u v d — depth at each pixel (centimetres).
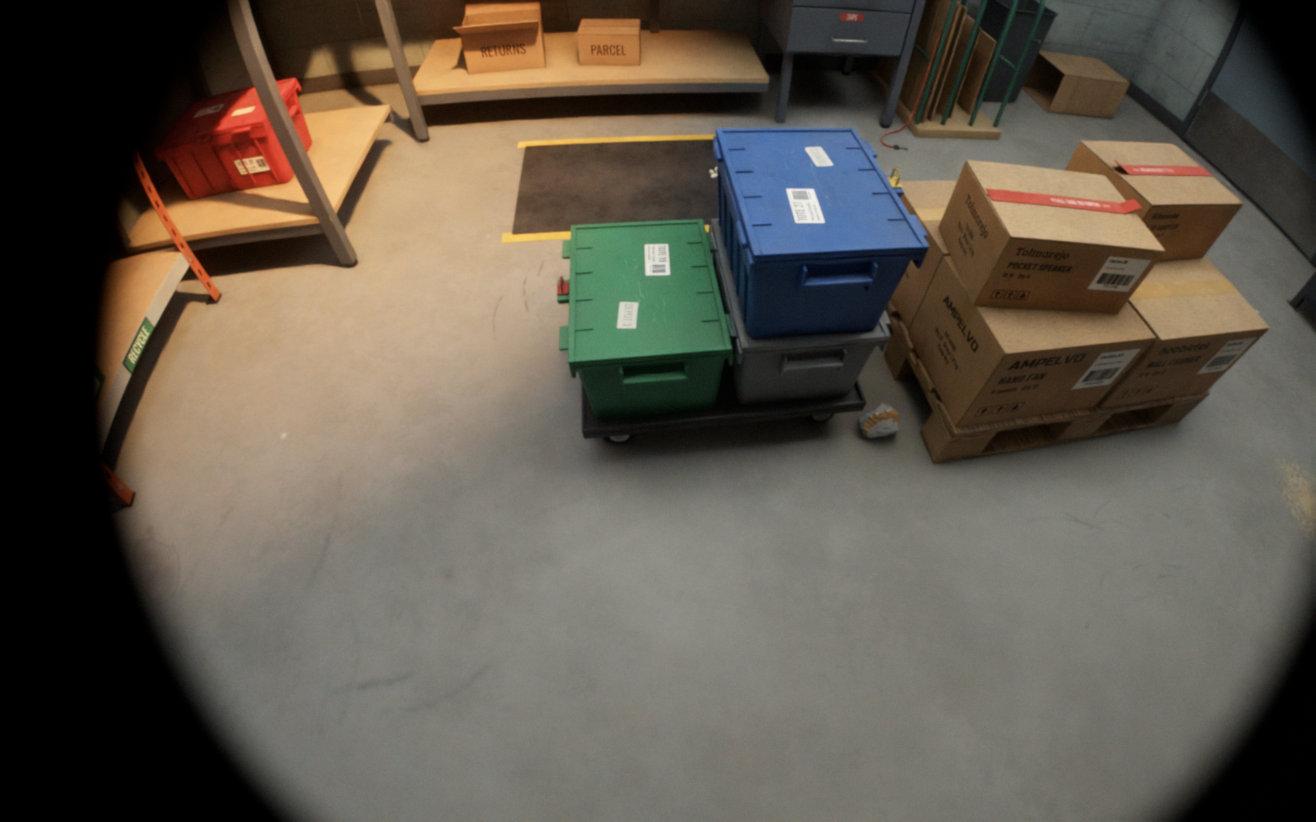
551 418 130.4
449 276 158.6
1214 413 146.4
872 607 107.9
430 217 175.6
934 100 229.0
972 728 94.5
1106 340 105.6
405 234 169.5
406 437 124.2
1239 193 237.6
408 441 123.5
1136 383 120.3
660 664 98.8
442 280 157.3
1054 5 257.5
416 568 105.7
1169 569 115.7
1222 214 116.1
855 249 87.2
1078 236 97.1
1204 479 131.8
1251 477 133.0
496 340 144.4
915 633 105.1
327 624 96.9
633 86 209.0
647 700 94.8
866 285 93.1
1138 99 292.2
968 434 121.0
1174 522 123.4
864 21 198.0
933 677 100.0
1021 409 119.9
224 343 137.1
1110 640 105.3
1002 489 126.8
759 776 88.3
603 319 103.9
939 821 84.7
